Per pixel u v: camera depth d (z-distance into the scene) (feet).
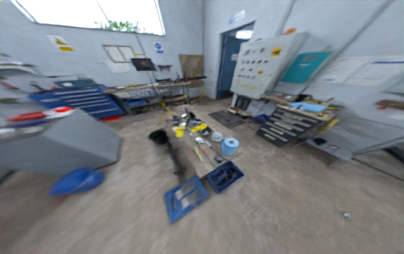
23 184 3.478
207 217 2.658
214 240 2.312
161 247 2.237
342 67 3.158
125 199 3.043
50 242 2.326
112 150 4.209
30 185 3.445
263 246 2.226
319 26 3.172
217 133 3.141
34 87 5.667
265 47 4.050
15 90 5.431
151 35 6.384
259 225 2.512
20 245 2.295
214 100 10.881
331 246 2.210
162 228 2.494
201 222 2.577
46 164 2.760
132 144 5.123
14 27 4.240
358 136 3.538
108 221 2.622
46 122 2.686
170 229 2.477
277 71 4.220
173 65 8.293
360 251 2.146
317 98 3.976
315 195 3.052
